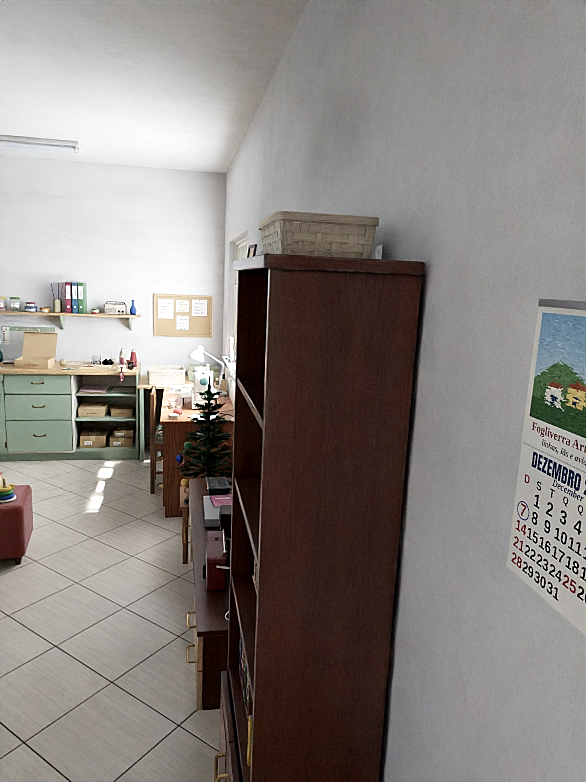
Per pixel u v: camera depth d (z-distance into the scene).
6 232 5.478
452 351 0.999
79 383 5.699
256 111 3.547
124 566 3.574
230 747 1.527
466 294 0.952
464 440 0.955
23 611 3.062
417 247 1.148
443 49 1.042
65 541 3.869
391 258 1.287
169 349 5.986
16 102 3.613
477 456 0.914
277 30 2.394
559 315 0.715
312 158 2.054
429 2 1.102
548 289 0.742
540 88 0.762
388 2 1.318
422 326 1.122
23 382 5.244
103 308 5.781
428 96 1.103
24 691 2.486
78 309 5.565
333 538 1.161
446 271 1.023
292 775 1.255
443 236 1.036
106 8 2.267
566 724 0.703
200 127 4.012
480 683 0.901
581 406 0.675
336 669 1.223
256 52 2.637
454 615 0.986
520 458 0.791
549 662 0.735
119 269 5.738
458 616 0.972
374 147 1.404
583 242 0.678
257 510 1.444
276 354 1.064
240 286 1.580
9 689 2.494
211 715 2.395
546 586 0.735
